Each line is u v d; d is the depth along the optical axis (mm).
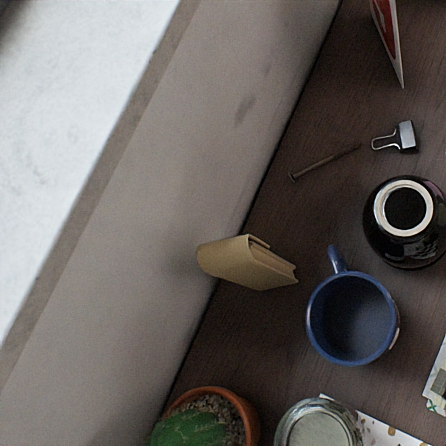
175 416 460
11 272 328
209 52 475
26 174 348
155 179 459
